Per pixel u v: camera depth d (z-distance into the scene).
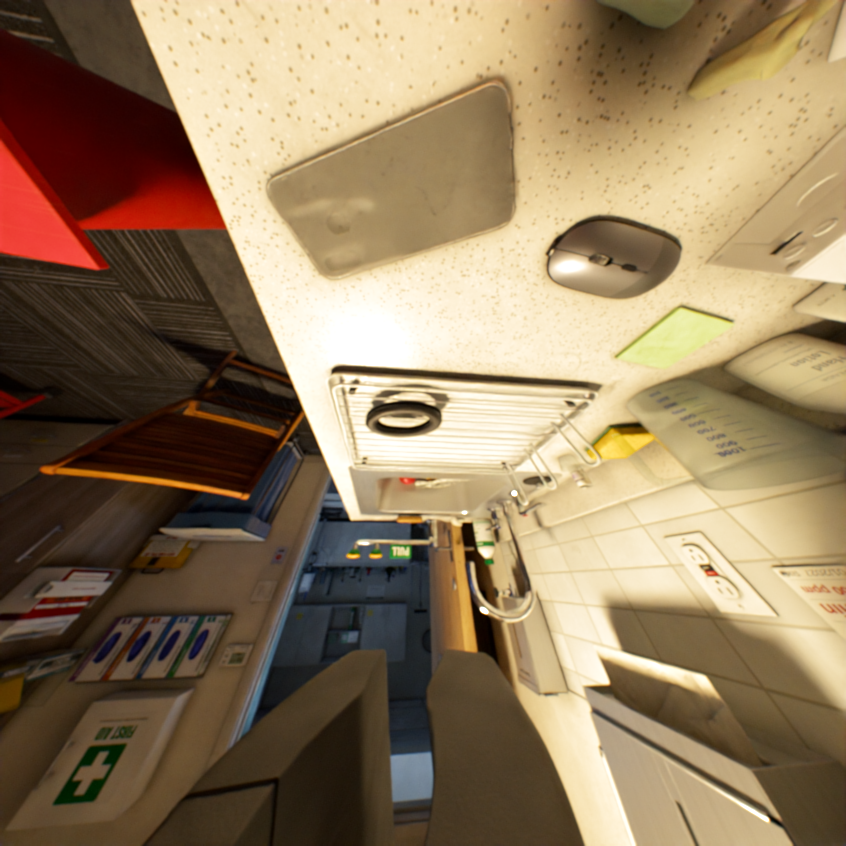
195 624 1.244
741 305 0.233
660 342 0.262
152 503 1.491
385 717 0.079
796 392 0.238
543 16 0.113
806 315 0.242
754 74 0.105
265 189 0.162
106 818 0.806
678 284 0.216
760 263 0.158
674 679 0.329
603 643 0.504
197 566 1.484
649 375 0.311
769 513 0.306
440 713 0.058
